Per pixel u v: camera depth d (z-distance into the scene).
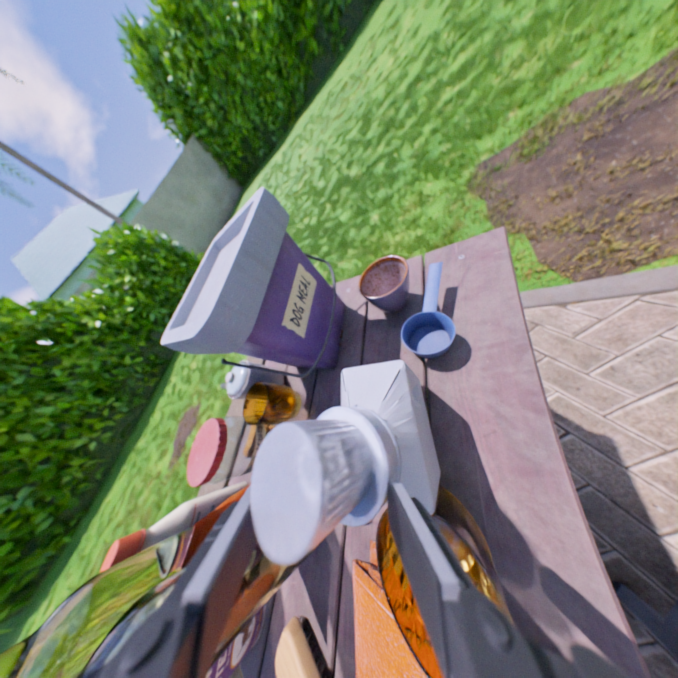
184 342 0.181
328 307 0.339
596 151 0.855
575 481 0.568
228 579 0.057
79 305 3.552
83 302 3.739
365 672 0.173
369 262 1.453
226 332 0.161
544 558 0.160
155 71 5.842
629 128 0.825
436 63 1.917
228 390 0.362
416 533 0.062
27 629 2.749
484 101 1.354
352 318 0.385
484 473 0.193
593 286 0.691
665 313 0.594
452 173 1.270
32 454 3.146
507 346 0.218
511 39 1.388
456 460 0.208
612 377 0.597
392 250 1.353
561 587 0.153
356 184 2.046
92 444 3.481
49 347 3.379
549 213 0.861
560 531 0.160
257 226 0.191
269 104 5.725
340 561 0.243
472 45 1.641
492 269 0.258
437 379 0.248
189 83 5.768
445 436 0.221
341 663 0.212
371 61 3.180
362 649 0.179
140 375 3.980
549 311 0.727
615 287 0.663
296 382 0.417
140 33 5.511
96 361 3.545
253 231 0.187
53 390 3.259
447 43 1.881
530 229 0.879
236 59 5.163
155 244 4.362
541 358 0.696
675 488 0.500
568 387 0.633
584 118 0.928
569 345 0.667
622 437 0.554
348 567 0.234
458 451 0.210
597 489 0.550
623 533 0.513
